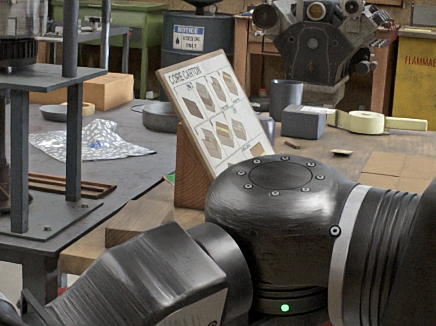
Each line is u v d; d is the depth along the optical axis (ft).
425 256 1.700
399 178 6.861
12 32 5.030
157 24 22.896
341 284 1.820
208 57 6.517
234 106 6.551
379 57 20.722
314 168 1.984
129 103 9.545
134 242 1.816
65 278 10.399
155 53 24.240
